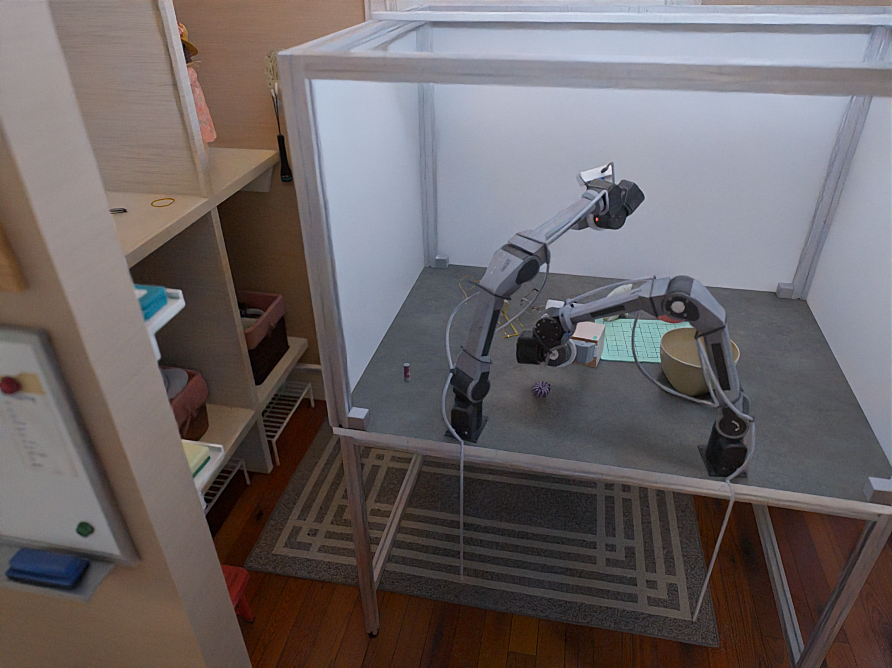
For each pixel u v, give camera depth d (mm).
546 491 2419
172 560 1102
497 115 1909
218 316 2167
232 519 2336
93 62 1775
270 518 2329
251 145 2355
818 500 1285
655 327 1828
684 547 2191
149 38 1708
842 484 1305
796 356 1699
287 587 2089
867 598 2024
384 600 2042
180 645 1230
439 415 1511
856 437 1425
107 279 881
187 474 1123
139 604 1179
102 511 1014
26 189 736
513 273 1298
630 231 2005
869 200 1590
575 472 1406
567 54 1779
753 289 2015
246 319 2472
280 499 2407
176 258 2074
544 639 1921
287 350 2697
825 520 2293
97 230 853
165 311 1021
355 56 1029
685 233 1969
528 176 1985
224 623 1311
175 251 2060
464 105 1915
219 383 2334
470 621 1975
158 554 1079
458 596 2040
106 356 893
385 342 1786
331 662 1870
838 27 1608
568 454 1391
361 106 1448
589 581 2080
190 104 1790
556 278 2103
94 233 848
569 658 1870
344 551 2196
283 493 2432
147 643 1252
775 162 1806
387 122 1641
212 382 2338
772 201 1863
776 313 1891
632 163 1895
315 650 1902
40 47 737
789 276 1968
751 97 1733
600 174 1473
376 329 1737
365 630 1955
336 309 1333
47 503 1044
